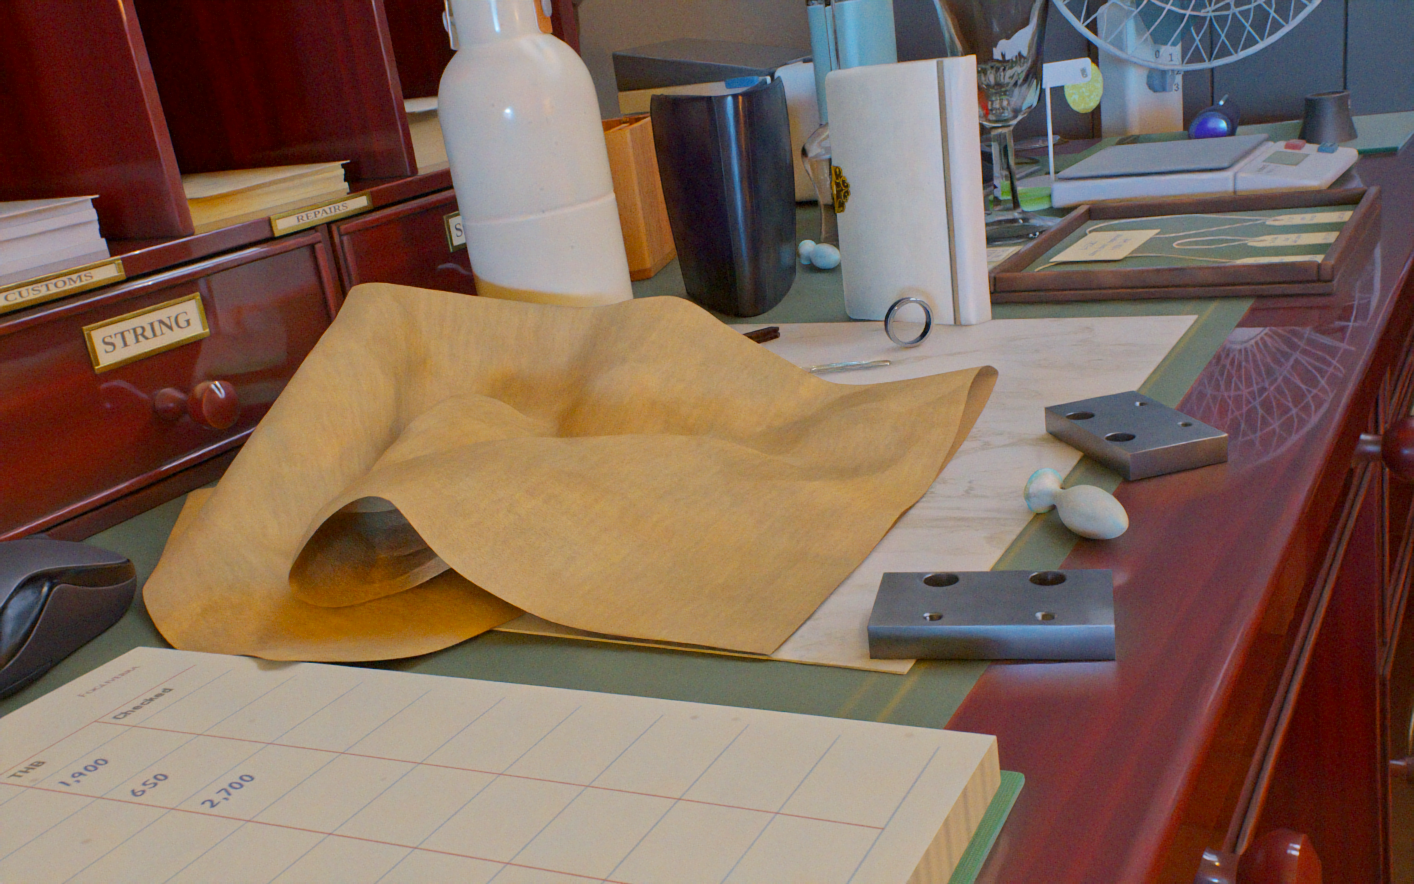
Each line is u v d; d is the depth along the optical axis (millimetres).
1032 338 712
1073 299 773
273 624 492
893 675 400
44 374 600
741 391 641
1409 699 1151
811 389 663
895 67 739
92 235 653
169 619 504
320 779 355
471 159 723
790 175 899
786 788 322
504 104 708
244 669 428
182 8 823
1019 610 404
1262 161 973
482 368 690
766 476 538
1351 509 796
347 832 329
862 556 476
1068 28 1956
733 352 660
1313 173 943
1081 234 905
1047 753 352
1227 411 572
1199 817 346
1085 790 335
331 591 505
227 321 679
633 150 981
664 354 649
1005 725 367
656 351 649
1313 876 429
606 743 353
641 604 461
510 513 486
